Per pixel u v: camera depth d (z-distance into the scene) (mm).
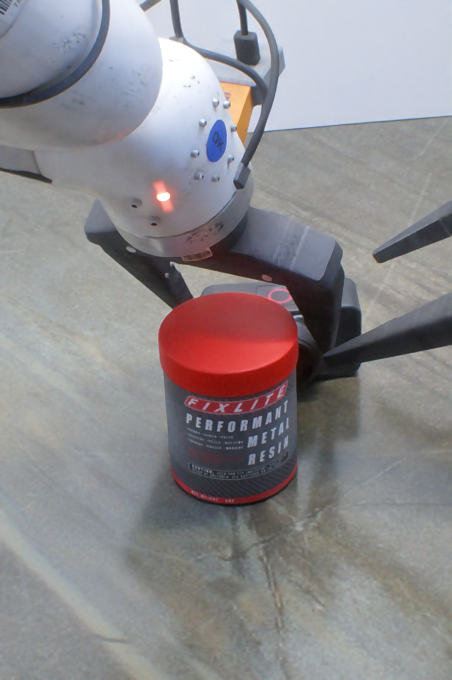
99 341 1017
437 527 862
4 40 575
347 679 776
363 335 868
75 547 863
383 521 868
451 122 1232
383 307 1033
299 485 895
